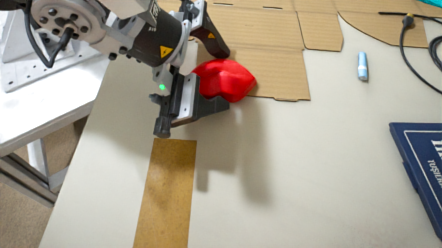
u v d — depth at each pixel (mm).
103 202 255
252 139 305
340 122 326
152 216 250
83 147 288
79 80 649
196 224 249
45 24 218
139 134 301
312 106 338
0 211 830
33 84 634
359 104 345
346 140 312
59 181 780
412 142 303
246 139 305
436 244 250
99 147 289
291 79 360
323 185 278
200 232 245
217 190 269
